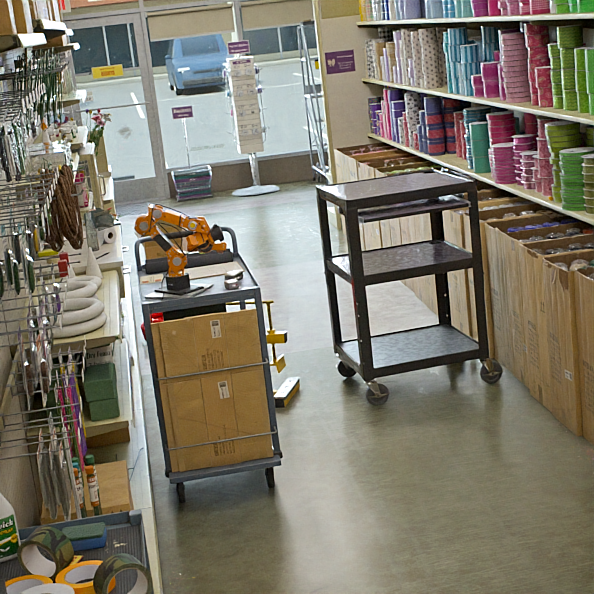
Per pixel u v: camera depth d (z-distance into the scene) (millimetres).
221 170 13567
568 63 5776
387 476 4937
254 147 12999
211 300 4652
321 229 6082
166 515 4795
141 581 2255
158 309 4623
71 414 3522
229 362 4652
